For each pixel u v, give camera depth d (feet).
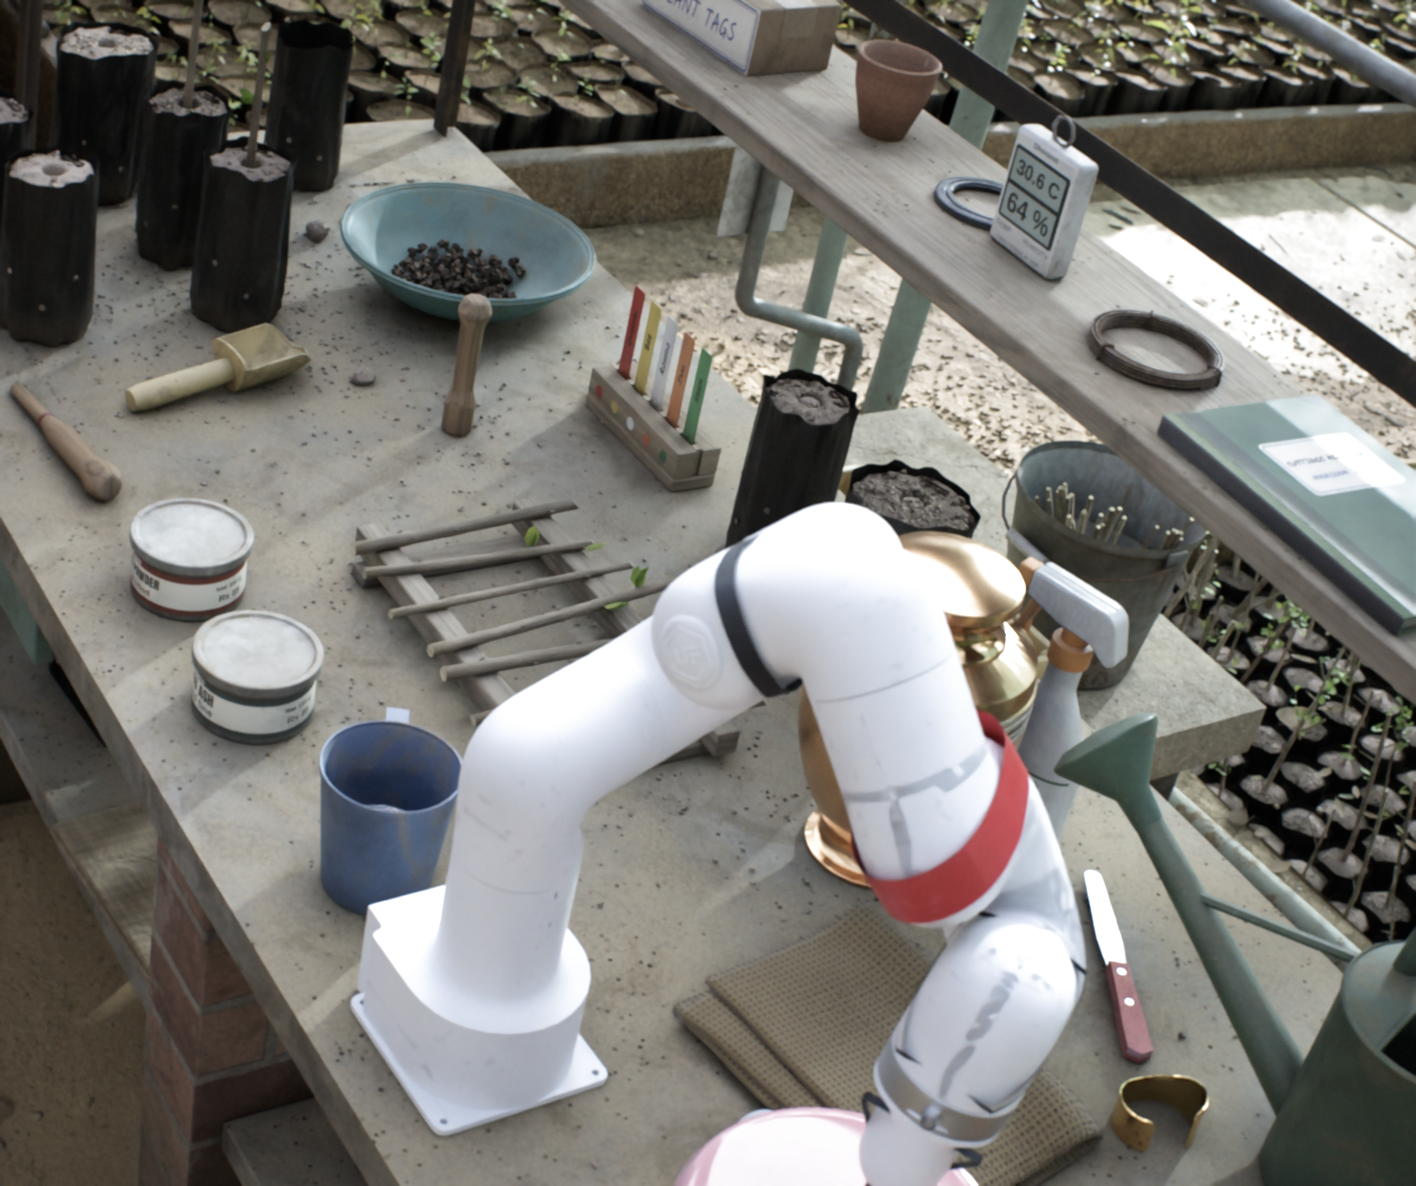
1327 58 18.539
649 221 14.784
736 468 7.223
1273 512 4.814
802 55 6.440
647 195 14.673
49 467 6.481
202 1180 6.640
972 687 5.292
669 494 7.017
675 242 14.651
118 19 14.255
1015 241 5.691
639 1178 4.772
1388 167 18.517
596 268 8.189
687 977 5.304
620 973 5.271
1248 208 17.094
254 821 5.441
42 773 7.585
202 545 6.009
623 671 4.626
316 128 8.076
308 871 5.340
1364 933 10.510
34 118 12.289
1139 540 9.496
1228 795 11.222
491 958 4.671
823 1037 5.125
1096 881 5.849
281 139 8.098
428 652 5.917
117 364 7.013
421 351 7.442
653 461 7.073
